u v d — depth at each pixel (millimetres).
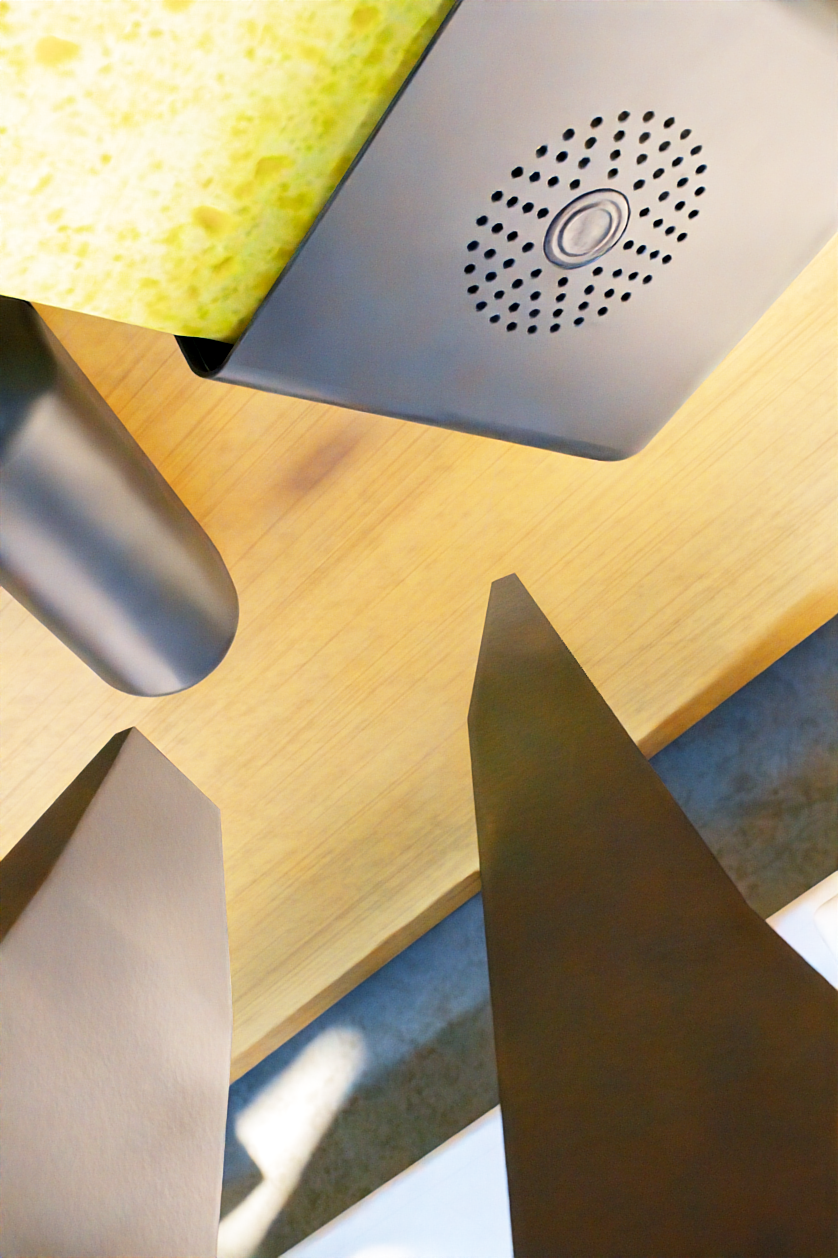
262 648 239
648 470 245
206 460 197
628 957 51
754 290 179
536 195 151
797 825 339
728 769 352
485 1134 289
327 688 257
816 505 280
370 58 137
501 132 142
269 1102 418
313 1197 403
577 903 55
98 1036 81
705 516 265
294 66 134
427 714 281
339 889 329
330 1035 409
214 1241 86
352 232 144
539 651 76
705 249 169
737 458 254
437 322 160
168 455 193
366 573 234
